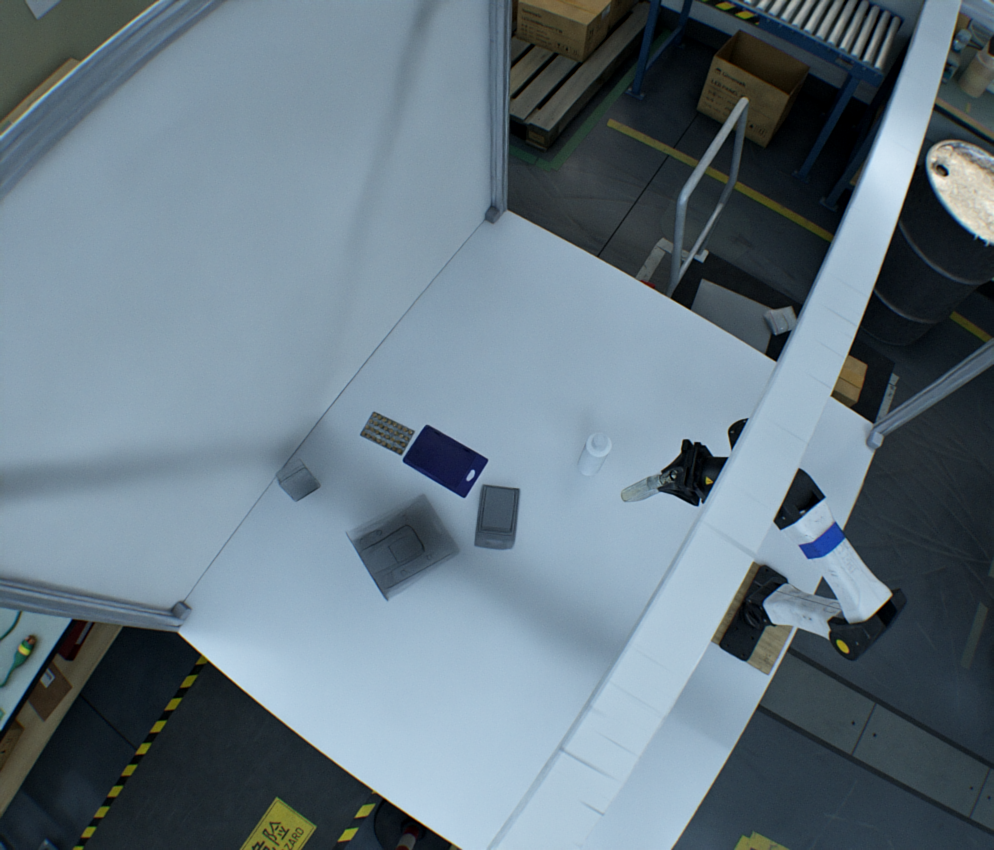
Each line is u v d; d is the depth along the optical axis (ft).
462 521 4.327
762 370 4.745
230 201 2.576
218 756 5.942
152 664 6.288
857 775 5.850
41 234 1.809
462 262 5.073
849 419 4.602
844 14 7.035
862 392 6.798
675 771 3.716
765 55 8.578
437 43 3.188
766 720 6.124
